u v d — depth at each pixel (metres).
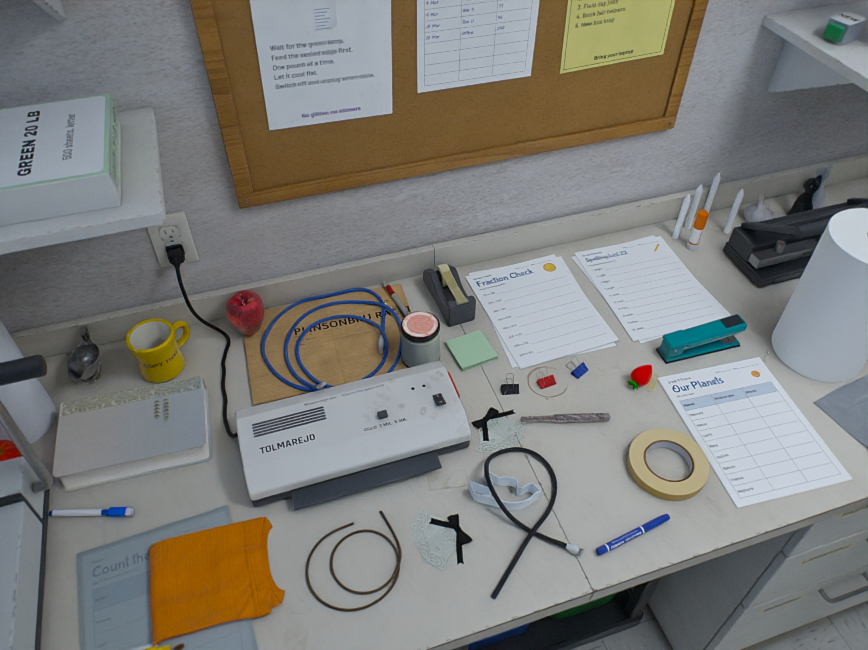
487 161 1.368
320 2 1.066
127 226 0.912
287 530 1.097
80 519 1.109
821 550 1.337
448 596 1.025
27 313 1.294
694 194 1.618
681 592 1.721
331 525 1.103
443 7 1.132
